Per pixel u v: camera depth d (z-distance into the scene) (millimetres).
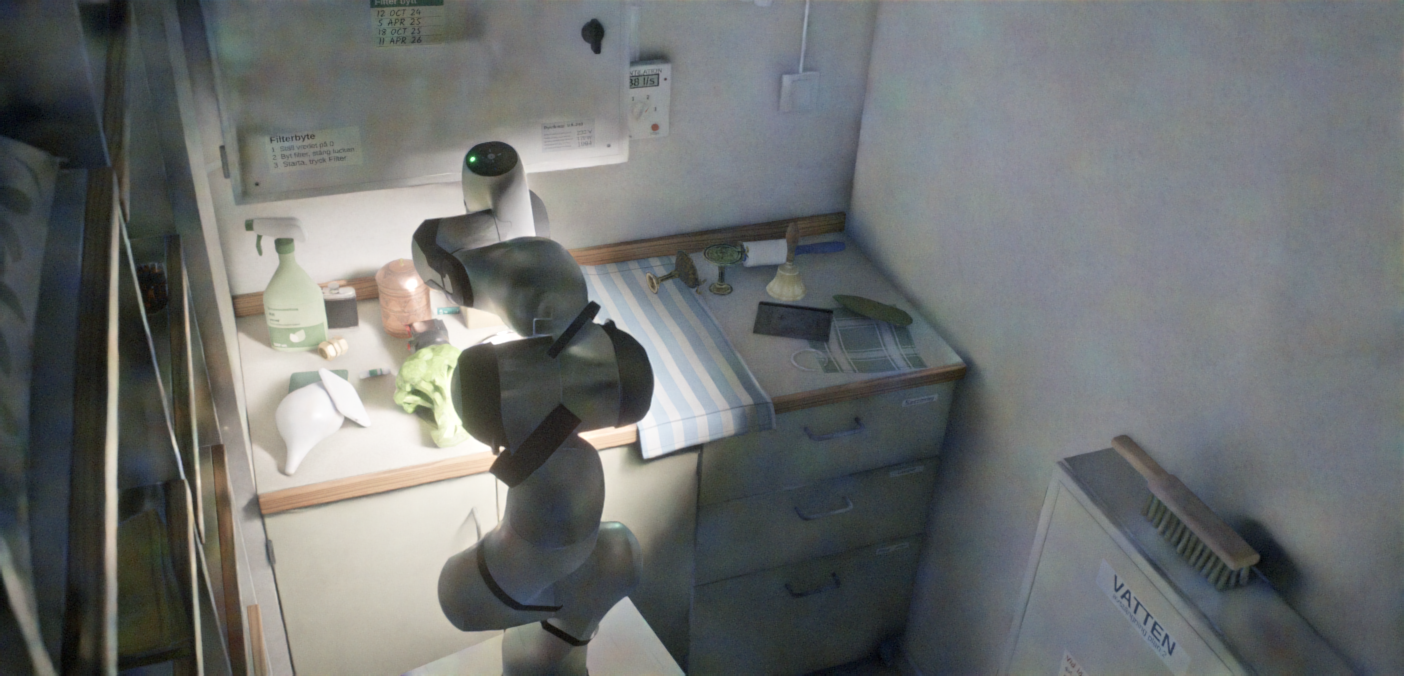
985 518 2397
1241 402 1704
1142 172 1819
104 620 590
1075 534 1879
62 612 592
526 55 1846
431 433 2041
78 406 720
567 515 1338
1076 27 1906
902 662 2823
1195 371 1781
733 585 2481
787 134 2562
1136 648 1782
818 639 2676
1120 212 1879
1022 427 2224
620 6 1856
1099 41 1861
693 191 2557
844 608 2649
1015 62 2068
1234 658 1591
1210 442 1775
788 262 2477
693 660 2565
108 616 597
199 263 1710
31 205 786
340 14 1717
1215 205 1691
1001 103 2125
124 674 956
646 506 2273
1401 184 1404
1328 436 1568
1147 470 1790
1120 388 1946
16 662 441
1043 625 2004
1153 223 1814
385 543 2101
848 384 2267
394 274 2249
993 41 2118
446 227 1644
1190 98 1703
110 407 730
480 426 1308
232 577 1637
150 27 1518
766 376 2274
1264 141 1590
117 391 1074
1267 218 1607
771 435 2286
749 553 2445
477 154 1666
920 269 2476
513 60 1843
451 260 1514
